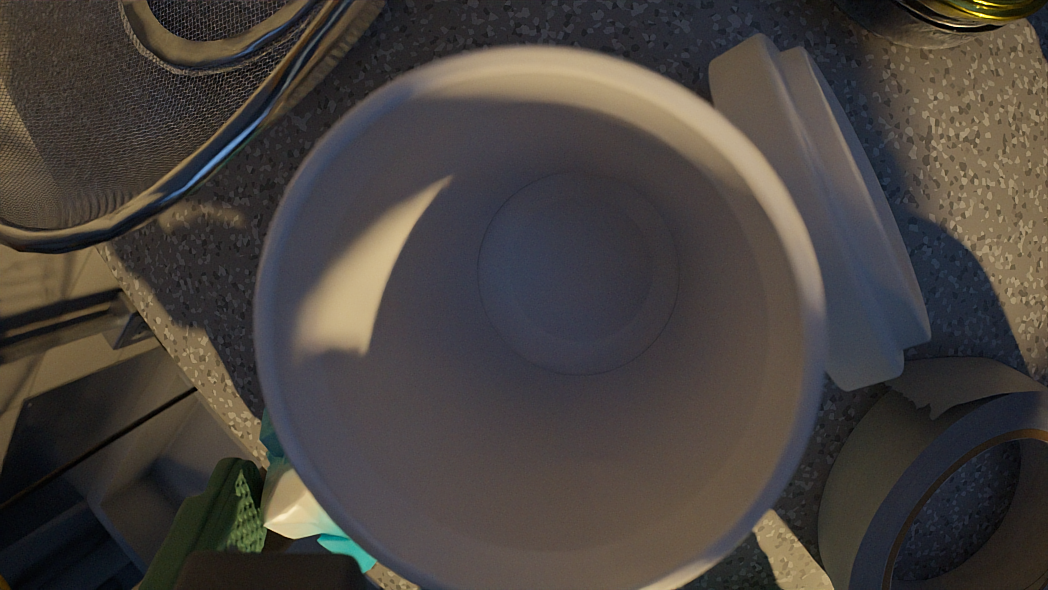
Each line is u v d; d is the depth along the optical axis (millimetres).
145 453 1179
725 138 82
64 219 142
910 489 156
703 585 219
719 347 131
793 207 82
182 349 238
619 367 188
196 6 200
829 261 110
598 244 195
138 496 1241
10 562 928
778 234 84
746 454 97
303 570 88
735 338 120
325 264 107
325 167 92
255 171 220
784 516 209
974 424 150
